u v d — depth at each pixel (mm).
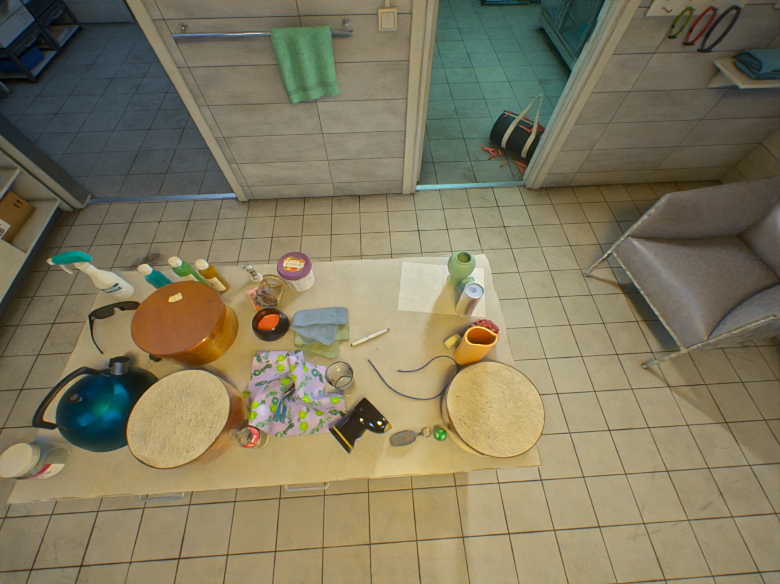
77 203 2380
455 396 863
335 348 1044
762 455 1610
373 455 896
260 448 904
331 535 1450
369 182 2386
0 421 1685
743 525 1470
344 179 2347
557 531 1458
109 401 849
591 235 2300
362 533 1454
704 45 1646
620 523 1473
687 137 2204
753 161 2333
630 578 1379
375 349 1047
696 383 1786
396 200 2466
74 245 2251
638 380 1793
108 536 1448
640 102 1960
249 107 1844
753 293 1521
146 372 982
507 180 2575
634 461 1597
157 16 1458
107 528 1462
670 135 2182
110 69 3390
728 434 1658
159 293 993
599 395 1753
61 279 2114
